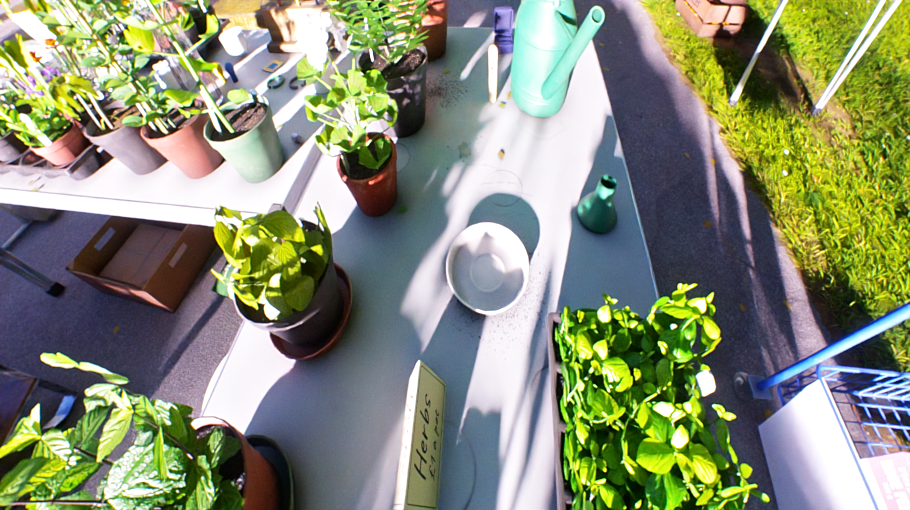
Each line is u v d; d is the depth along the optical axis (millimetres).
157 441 187
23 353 1199
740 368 1054
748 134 1709
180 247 1364
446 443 368
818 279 1213
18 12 944
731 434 950
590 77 769
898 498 603
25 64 459
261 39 989
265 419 389
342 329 435
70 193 642
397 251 518
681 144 1683
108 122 590
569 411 314
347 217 562
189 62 481
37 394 1108
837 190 1461
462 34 920
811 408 752
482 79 782
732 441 940
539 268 489
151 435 230
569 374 313
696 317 284
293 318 351
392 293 478
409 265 503
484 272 486
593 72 781
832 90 1681
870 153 1592
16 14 889
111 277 1293
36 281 1267
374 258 513
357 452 367
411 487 295
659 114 1831
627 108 1872
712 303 1188
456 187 588
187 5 880
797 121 1757
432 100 743
